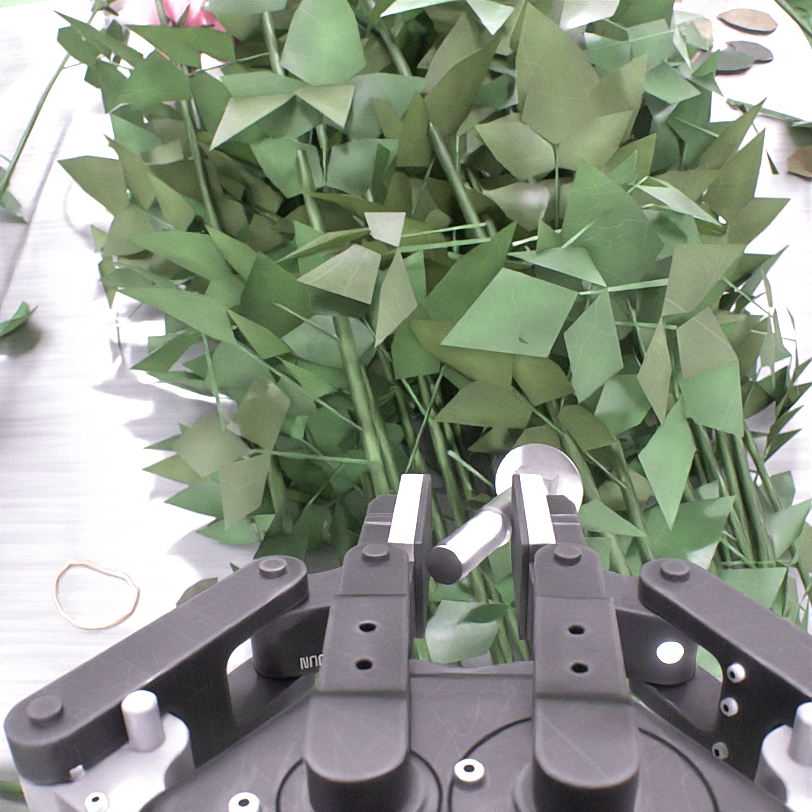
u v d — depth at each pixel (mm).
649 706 134
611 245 304
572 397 355
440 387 429
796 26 635
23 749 97
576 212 300
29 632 402
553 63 322
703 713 126
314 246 322
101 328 503
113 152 590
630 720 88
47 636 401
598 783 79
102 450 456
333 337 339
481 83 378
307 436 383
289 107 368
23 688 387
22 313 510
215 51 414
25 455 457
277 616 133
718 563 340
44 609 408
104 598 410
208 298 304
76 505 439
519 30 378
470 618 311
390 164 384
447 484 341
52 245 544
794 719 103
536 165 344
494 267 322
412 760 94
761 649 111
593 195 294
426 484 177
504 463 215
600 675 100
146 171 410
